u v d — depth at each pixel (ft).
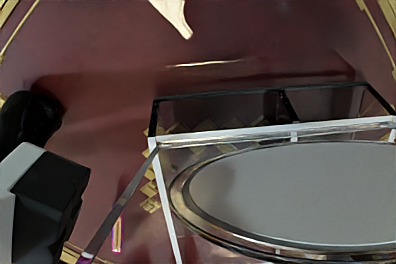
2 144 0.638
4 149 0.633
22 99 0.725
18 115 0.692
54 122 0.792
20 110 0.702
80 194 0.189
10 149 0.640
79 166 0.188
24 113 0.704
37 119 0.730
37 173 0.164
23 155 0.171
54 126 0.789
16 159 0.165
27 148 0.179
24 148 0.177
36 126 0.725
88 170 0.189
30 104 0.730
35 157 0.175
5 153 0.629
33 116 0.722
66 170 0.179
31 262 0.164
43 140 0.727
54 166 0.177
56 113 0.799
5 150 0.633
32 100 0.742
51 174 0.169
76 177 0.178
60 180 0.169
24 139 0.673
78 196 0.187
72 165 0.186
